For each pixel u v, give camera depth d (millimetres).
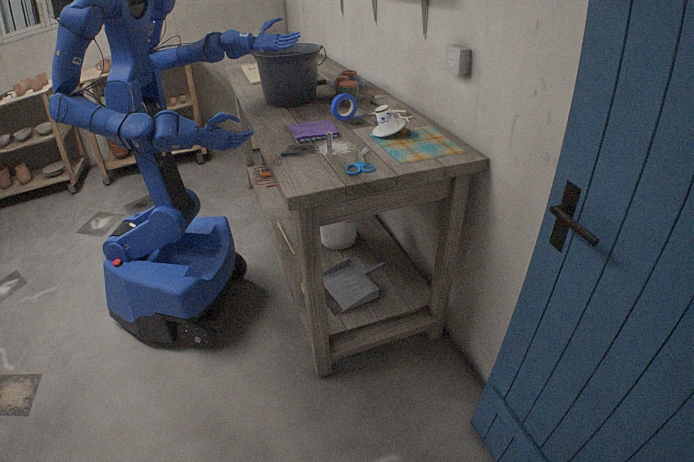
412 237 1926
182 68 3247
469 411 1437
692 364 528
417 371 1607
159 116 1006
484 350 1495
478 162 1221
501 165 1184
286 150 1294
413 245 1935
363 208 1228
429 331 1720
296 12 2986
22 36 2584
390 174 1142
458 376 1575
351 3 1946
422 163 1197
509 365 1090
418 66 1502
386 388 1546
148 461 1259
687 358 538
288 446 1344
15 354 1607
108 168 2966
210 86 3430
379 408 1472
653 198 572
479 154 1248
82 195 2915
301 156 1253
